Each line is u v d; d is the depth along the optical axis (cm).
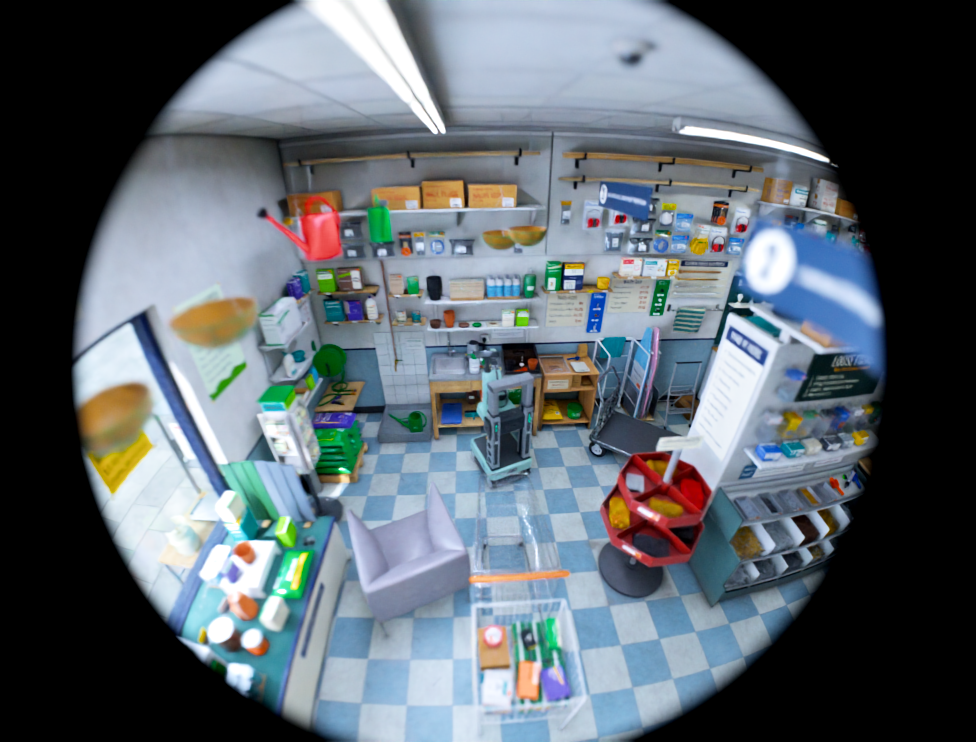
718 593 237.6
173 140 179.6
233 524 222.6
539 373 387.7
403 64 85.6
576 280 376.5
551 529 317.4
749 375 212.0
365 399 463.0
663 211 345.0
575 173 337.9
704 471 260.1
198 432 224.0
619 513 253.4
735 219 350.4
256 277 285.5
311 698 187.4
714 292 405.5
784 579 245.9
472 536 312.8
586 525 319.7
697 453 269.6
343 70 118.5
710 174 338.9
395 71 102.7
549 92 170.1
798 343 188.6
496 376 349.6
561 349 437.5
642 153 329.2
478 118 268.0
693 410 448.2
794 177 337.5
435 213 352.2
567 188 344.8
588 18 75.9
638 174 339.1
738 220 350.8
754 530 242.4
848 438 215.1
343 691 203.3
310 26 73.4
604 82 143.5
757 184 343.1
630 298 406.7
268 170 298.1
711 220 354.8
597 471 377.5
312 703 186.8
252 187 274.6
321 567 233.1
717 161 332.3
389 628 243.1
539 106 212.0
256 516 252.1
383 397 462.6
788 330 181.9
